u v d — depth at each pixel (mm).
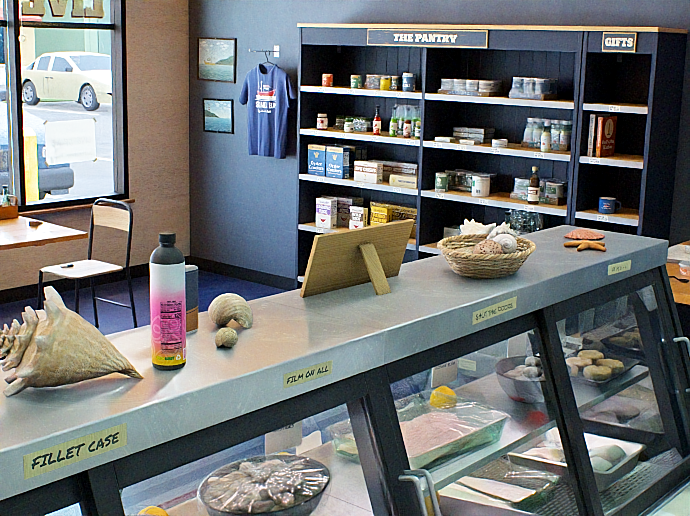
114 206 7538
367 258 2069
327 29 6436
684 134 5417
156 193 7825
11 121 6856
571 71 5777
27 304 6945
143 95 7586
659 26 5420
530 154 5616
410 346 1876
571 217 5507
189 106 7935
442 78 6130
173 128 7855
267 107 7209
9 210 5937
